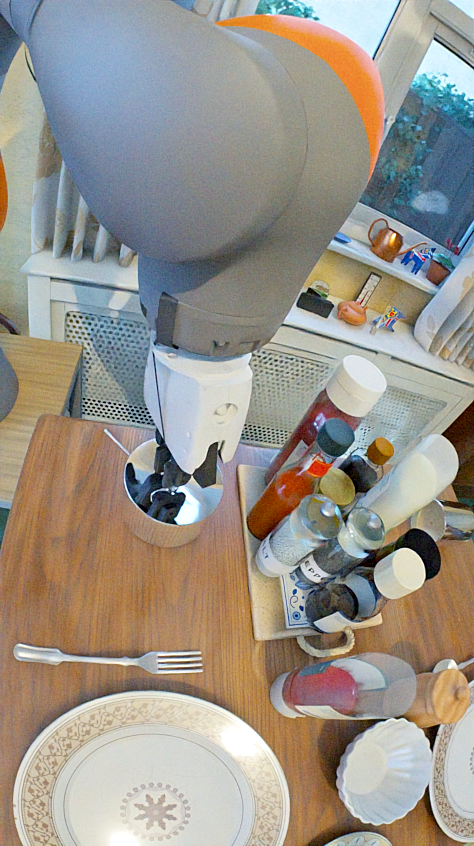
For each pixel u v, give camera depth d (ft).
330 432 1.021
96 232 2.874
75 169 0.390
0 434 1.936
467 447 4.579
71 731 0.765
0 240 3.003
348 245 3.445
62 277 2.612
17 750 0.696
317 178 0.384
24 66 1.757
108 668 0.986
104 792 0.683
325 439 1.029
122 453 1.551
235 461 1.720
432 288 3.670
